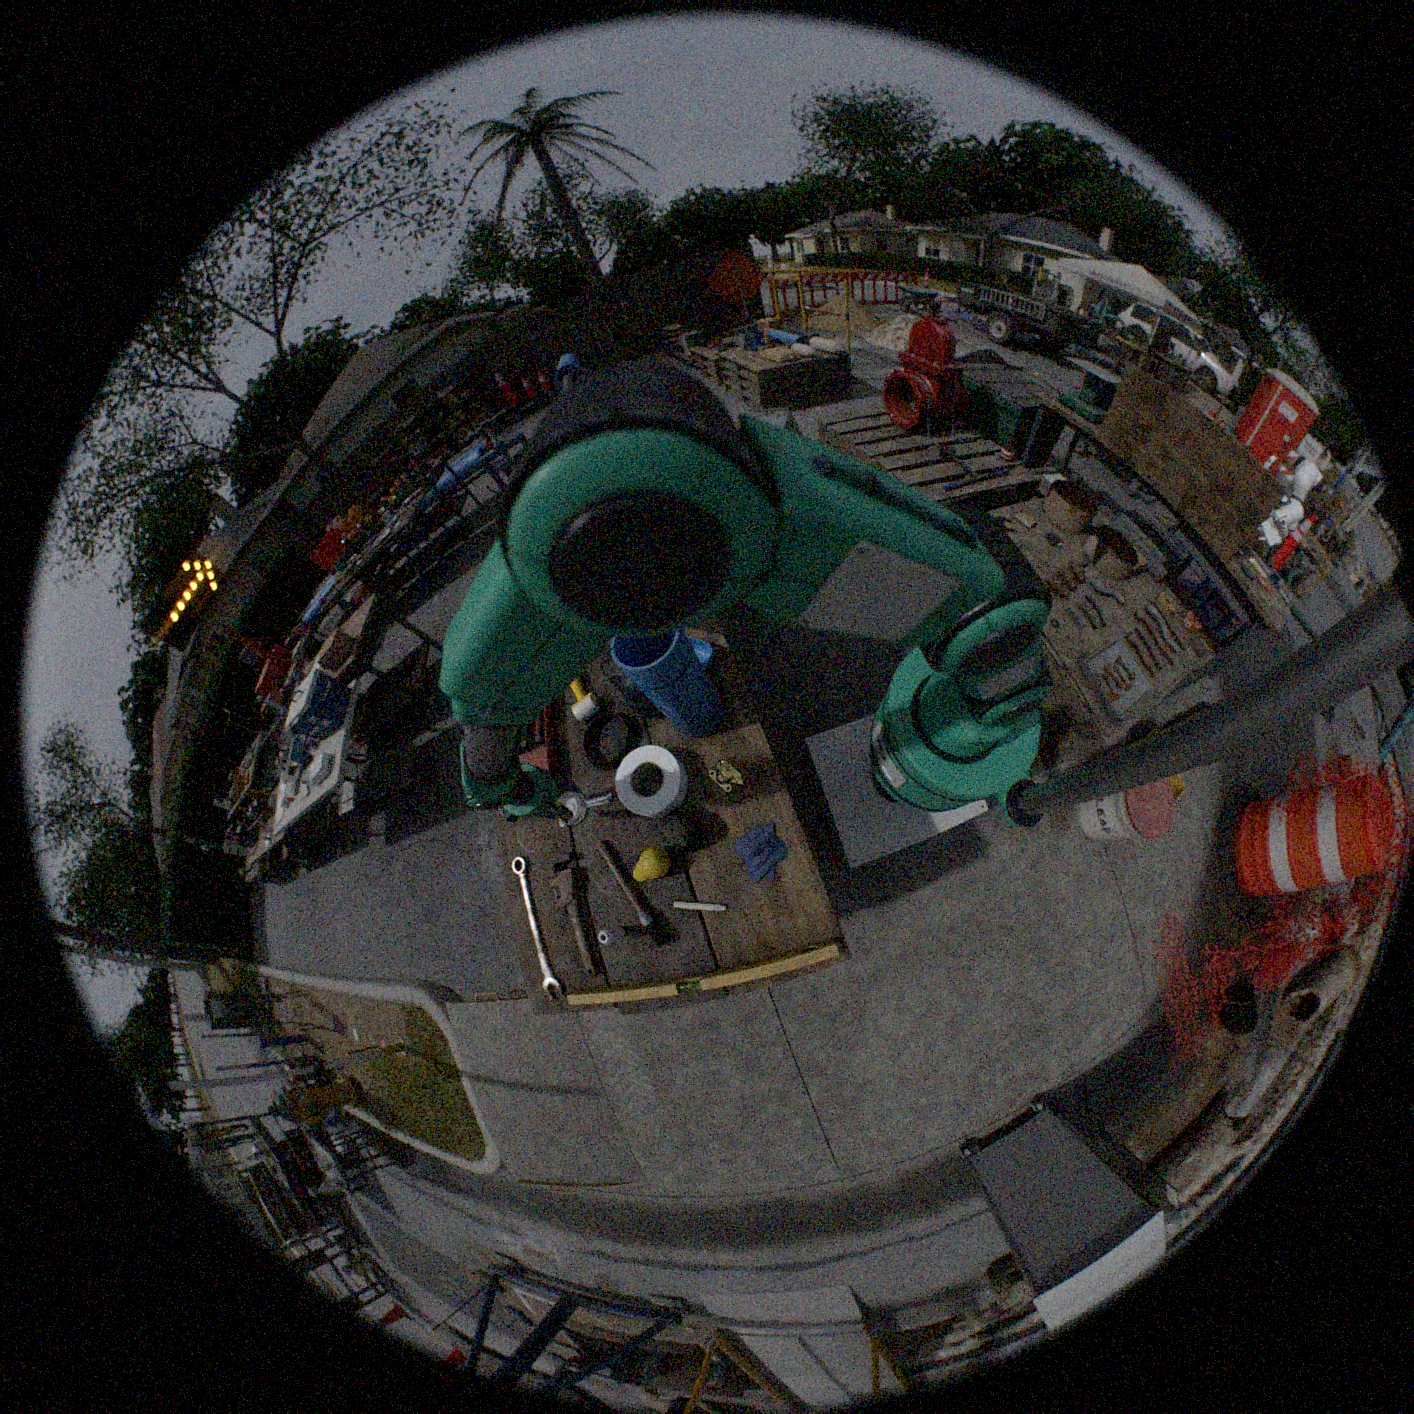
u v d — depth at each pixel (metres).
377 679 2.211
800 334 2.480
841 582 0.169
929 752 0.592
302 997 1.403
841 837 1.105
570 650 0.190
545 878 0.773
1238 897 0.554
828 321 4.091
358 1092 0.994
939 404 1.427
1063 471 1.538
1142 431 0.654
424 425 4.269
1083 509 1.160
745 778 0.767
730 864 0.705
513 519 0.103
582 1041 1.230
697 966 0.635
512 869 0.800
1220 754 0.135
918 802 0.715
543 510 0.100
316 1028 1.184
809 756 1.332
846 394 2.701
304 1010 1.346
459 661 0.179
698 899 0.690
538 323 3.862
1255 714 0.092
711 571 0.136
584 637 0.182
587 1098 1.083
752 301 4.533
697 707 0.690
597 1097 1.090
